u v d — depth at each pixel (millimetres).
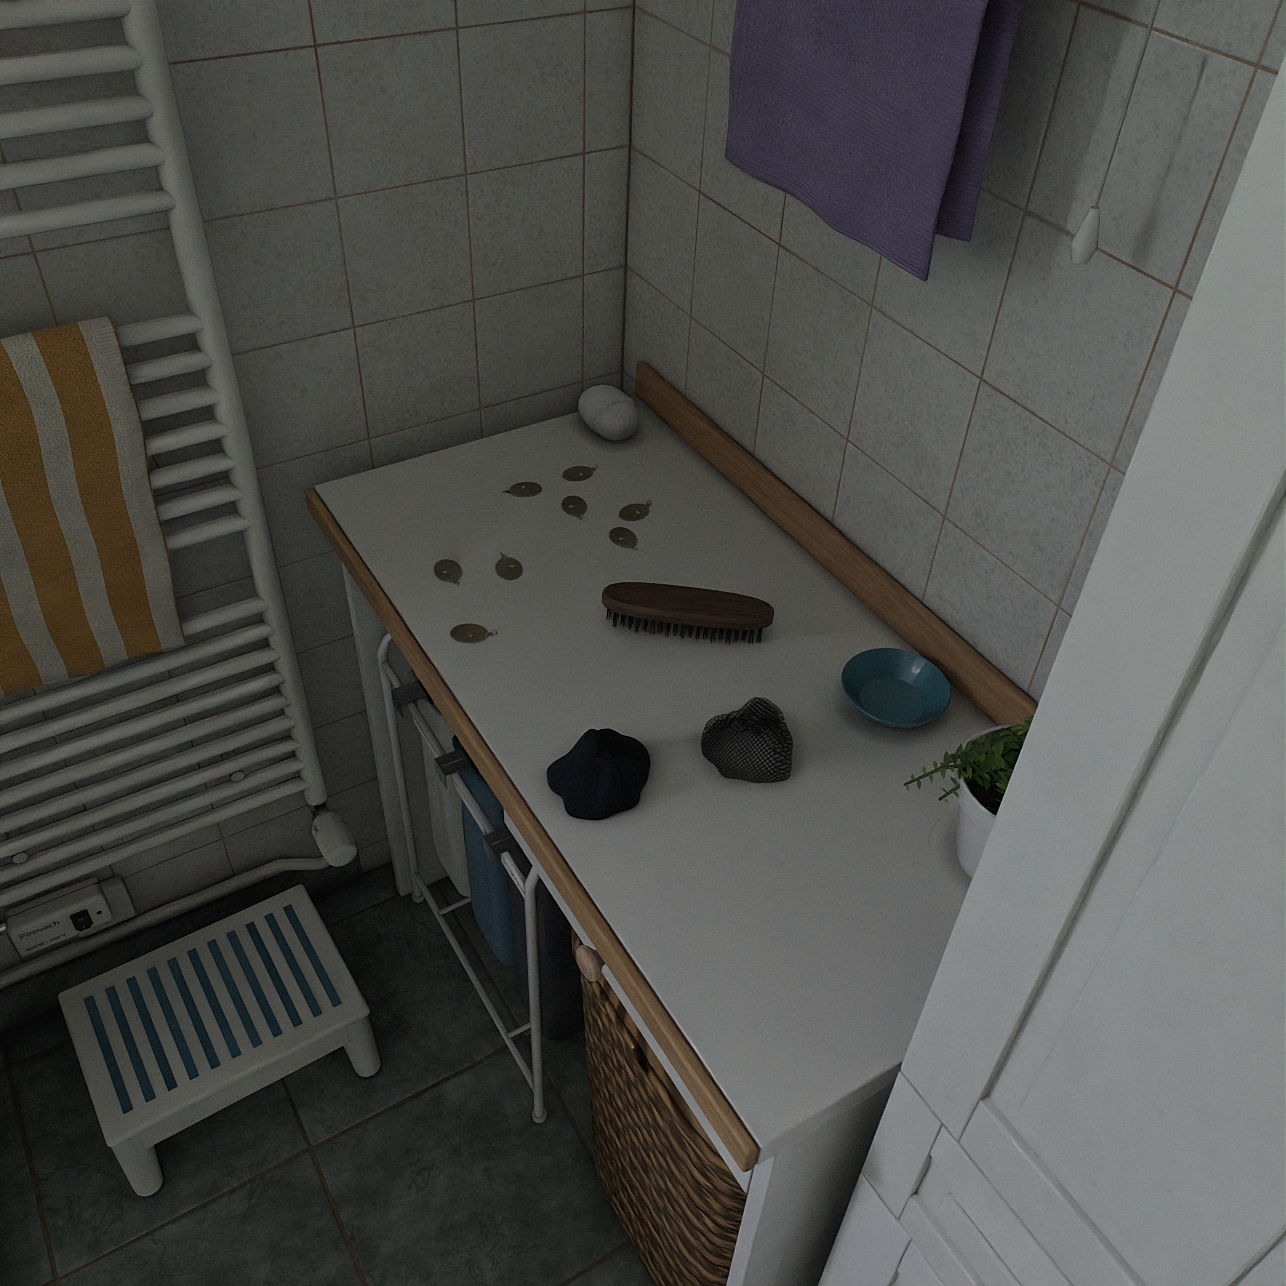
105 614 1332
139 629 1369
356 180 1272
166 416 1319
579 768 1058
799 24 936
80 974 1766
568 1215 1600
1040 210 936
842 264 1161
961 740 1152
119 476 1242
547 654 1214
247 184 1215
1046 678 1106
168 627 1387
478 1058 1759
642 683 1190
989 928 664
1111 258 895
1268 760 468
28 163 1037
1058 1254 715
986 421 1063
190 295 1180
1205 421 439
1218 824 501
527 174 1375
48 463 1193
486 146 1328
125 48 1022
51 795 1549
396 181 1297
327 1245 1558
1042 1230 721
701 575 1319
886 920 996
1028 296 975
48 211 1067
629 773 1066
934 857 1046
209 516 1424
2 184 1031
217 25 1113
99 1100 1513
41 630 1300
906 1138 835
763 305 1297
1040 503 1039
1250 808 484
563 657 1212
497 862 1556
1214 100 785
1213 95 785
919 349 1107
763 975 952
